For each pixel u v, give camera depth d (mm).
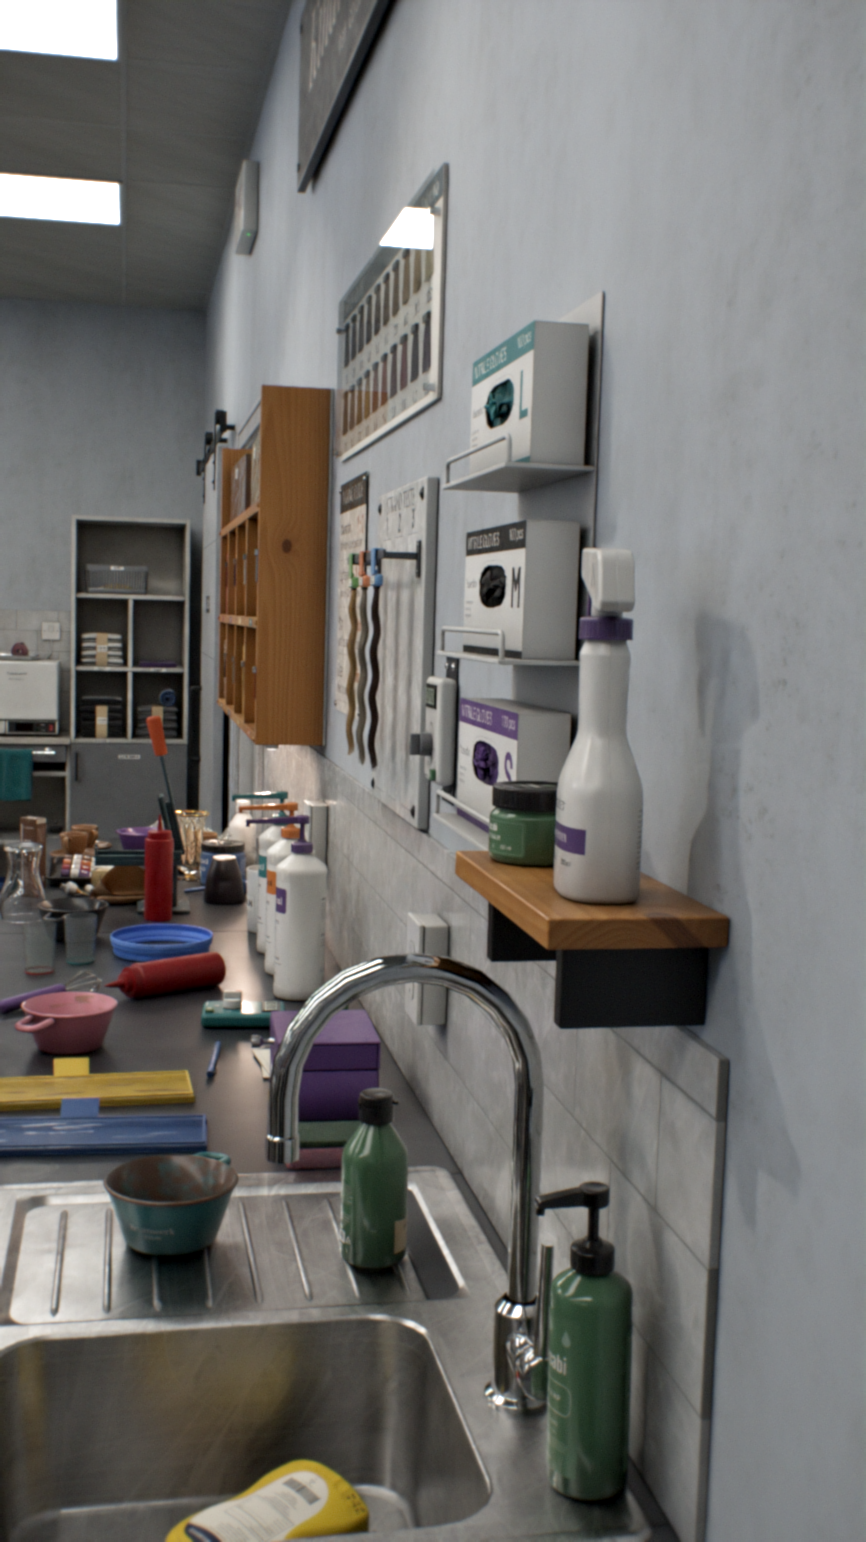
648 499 1124
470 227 1717
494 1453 1116
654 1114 1076
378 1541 1005
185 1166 1540
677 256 1068
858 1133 795
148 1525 1268
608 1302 1043
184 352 7513
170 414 7532
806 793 859
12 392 7375
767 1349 903
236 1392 1308
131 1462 1292
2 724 7187
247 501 3546
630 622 999
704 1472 990
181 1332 1297
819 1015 840
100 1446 1286
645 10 1139
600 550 984
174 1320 1309
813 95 857
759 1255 916
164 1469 1298
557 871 1019
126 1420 1290
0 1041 2134
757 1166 920
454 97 1808
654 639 1108
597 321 1240
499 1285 1396
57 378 7409
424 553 1880
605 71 1234
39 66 4157
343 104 2656
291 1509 1166
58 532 7486
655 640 1106
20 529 7450
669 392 1082
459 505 1761
